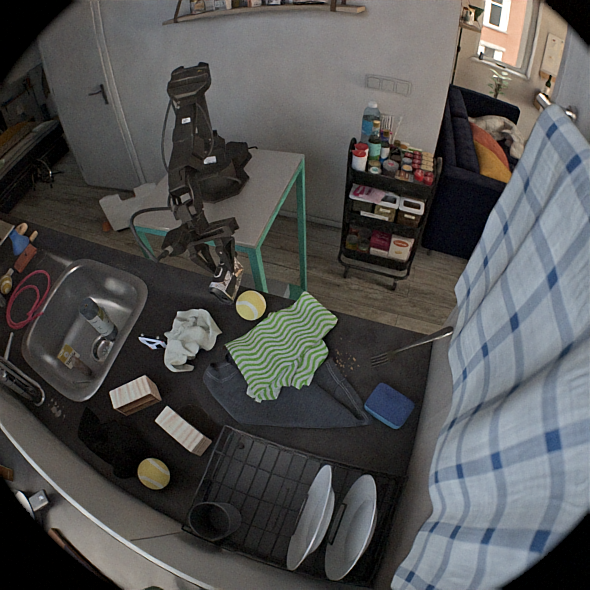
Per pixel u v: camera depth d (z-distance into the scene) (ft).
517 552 0.297
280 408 2.084
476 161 5.396
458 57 8.456
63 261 2.934
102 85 5.608
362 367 2.286
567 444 0.331
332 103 5.111
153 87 5.622
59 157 10.309
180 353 2.268
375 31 3.821
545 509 0.316
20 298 2.622
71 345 2.912
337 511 1.660
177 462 1.838
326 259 6.839
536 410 0.437
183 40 4.606
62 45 4.623
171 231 1.902
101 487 1.393
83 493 1.084
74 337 2.971
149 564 0.786
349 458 1.891
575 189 0.483
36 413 1.895
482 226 5.528
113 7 3.928
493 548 0.373
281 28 4.158
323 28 4.008
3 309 2.522
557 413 0.376
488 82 8.715
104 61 5.103
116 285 2.926
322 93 5.005
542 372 0.502
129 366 2.256
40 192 9.191
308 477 1.809
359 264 6.755
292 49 4.449
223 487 1.748
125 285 2.826
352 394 2.135
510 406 0.538
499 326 0.807
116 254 2.967
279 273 6.629
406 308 6.107
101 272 2.843
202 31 4.408
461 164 5.302
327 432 2.005
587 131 0.613
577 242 0.474
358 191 5.134
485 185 4.925
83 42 4.594
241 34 4.373
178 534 1.304
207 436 1.970
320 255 6.905
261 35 4.333
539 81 7.663
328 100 5.085
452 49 3.622
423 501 1.284
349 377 2.242
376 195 5.064
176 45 4.712
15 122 10.982
